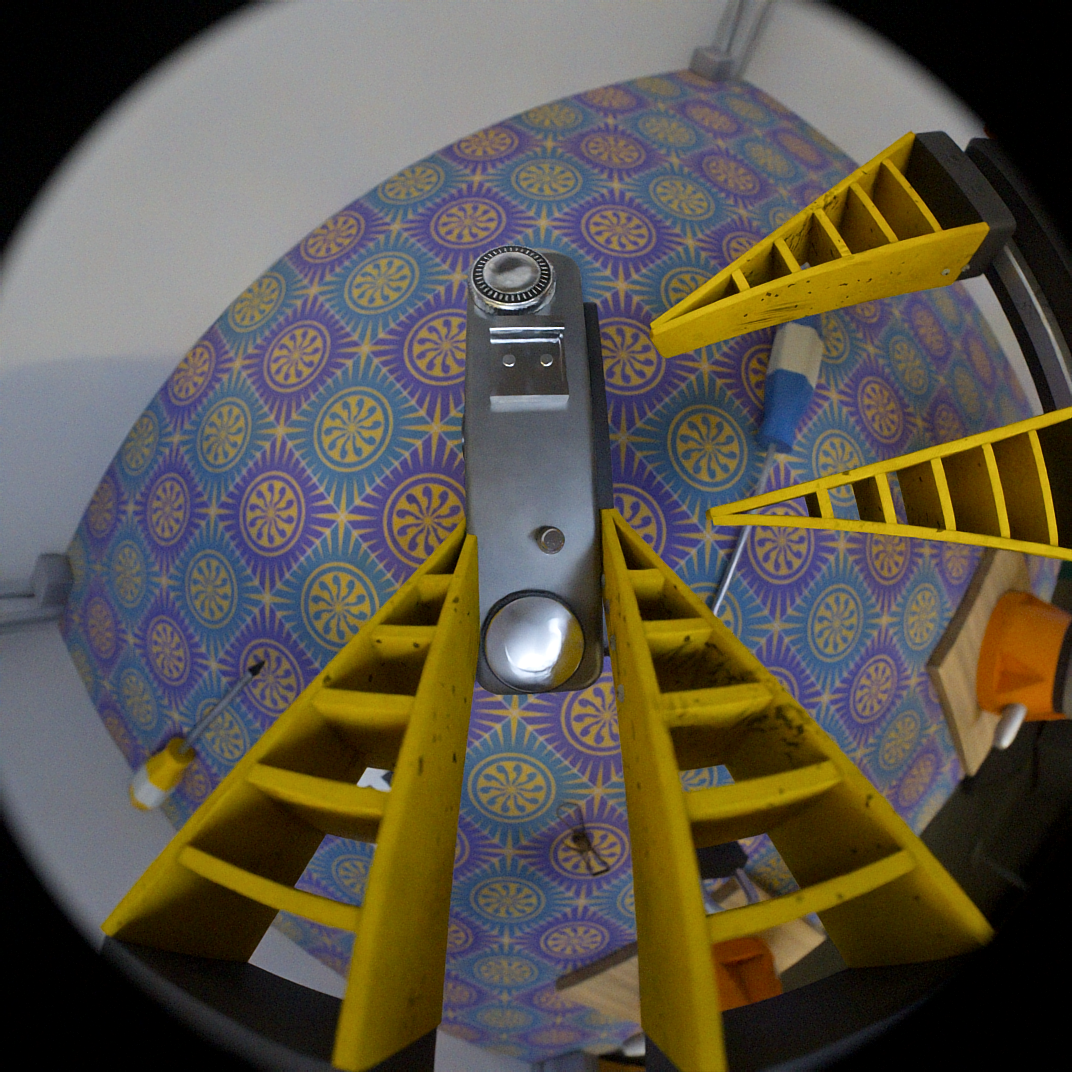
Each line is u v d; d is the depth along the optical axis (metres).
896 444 0.235
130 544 0.221
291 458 0.226
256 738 0.219
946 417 0.238
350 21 0.089
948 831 0.944
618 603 0.069
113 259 0.117
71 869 0.092
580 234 0.235
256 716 0.219
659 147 0.240
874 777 0.226
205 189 0.134
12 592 0.156
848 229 0.069
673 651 0.062
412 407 0.228
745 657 0.052
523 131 0.238
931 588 0.232
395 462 0.227
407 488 0.227
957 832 0.945
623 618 0.064
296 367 0.228
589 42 0.180
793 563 0.230
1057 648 0.138
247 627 0.222
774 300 0.078
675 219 0.237
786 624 0.228
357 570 0.224
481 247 0.233
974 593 0.222
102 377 0.167
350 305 0.230
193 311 0.203
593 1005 0.197
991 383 0.242
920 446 0.236
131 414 0.214
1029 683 0.157
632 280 0.234
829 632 0.229
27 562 0.173
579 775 0.223
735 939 0.201
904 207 0.051
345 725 0.052
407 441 0.228
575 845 0.207
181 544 0.222
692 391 0.232
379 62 0.129
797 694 0.227
